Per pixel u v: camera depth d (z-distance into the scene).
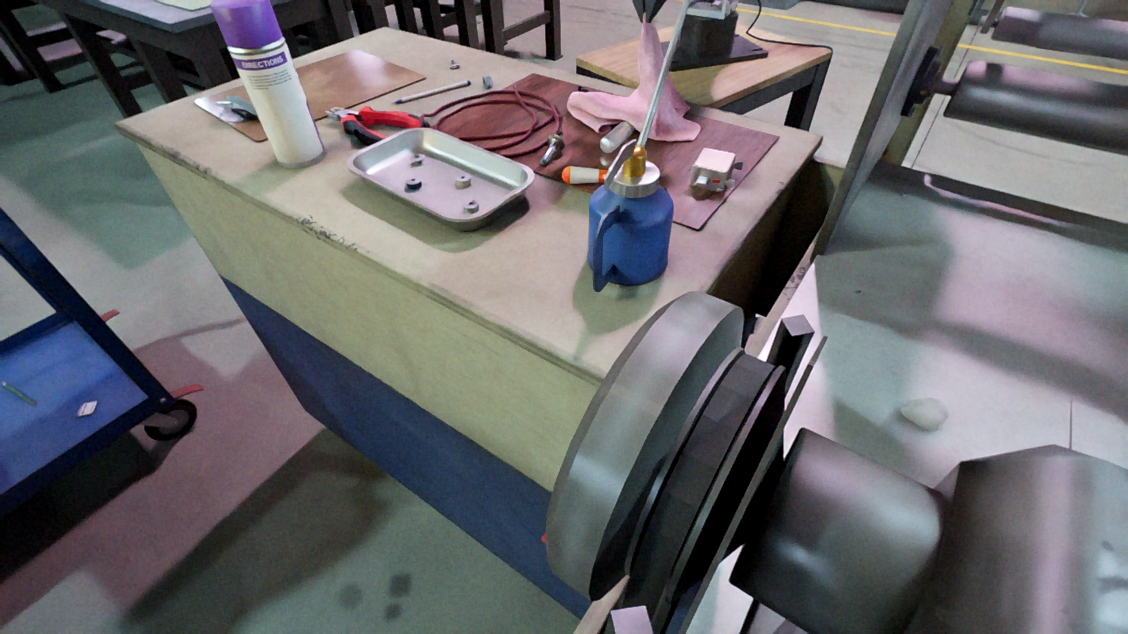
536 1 4.441
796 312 0.524
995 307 0.525
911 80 0.649
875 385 0.460
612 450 0.131
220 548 1.267
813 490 0.139
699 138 0.778
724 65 1.010
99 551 1.267
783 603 0.141
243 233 0.836
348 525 1.302
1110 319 0.511
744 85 0.942
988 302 0.530
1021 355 0.481
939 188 0.681
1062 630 0.100
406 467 1.138
